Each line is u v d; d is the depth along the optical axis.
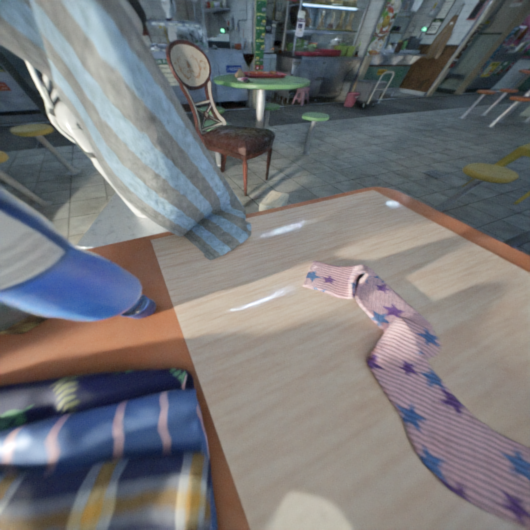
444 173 2.072
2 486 0.119
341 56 3.703
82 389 0.167
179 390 0.166
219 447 0.160
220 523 0.135
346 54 3.703
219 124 1.504
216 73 3.238
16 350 0.206
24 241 0.079
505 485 0.146
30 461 0.132
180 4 4.093
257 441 0.162
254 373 0.195
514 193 1.822
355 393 0.186
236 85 1.476
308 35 4.458
